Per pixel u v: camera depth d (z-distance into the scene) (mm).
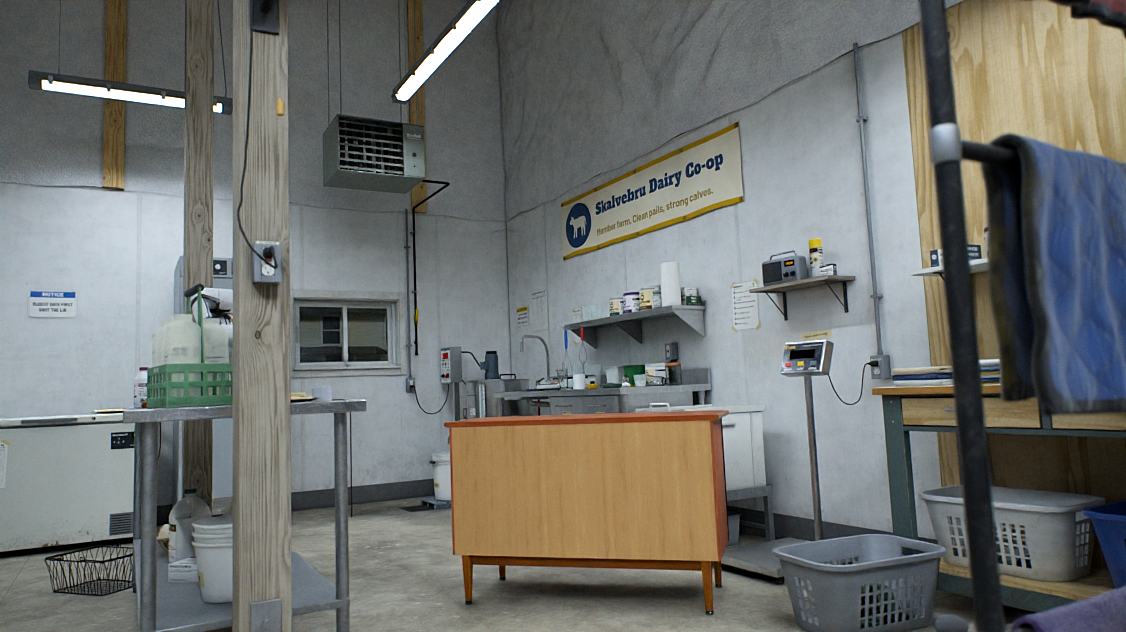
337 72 6809
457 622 3053
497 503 3285
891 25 3745
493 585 3612
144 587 2215
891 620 2844
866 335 3860
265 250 2130
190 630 2260
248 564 2109
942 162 839
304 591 2604
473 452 3335
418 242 7072
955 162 835
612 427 3169
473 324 7258
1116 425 2409
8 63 5628
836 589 2632
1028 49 3183
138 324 5883
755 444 4277
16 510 4801
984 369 2837
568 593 3417
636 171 5609
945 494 3203
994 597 790
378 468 6673
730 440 4191
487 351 6691
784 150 4358
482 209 7416
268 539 2141
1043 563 2712
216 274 5491
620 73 5722
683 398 4811
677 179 5186
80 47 5878
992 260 907
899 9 3704
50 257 5649
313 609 2433
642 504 3108
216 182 6255
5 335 5466
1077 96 3016
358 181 5834
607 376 5518
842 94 4009
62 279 5672
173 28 6199
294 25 6666
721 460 3322
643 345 5521
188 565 2807
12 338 5485
